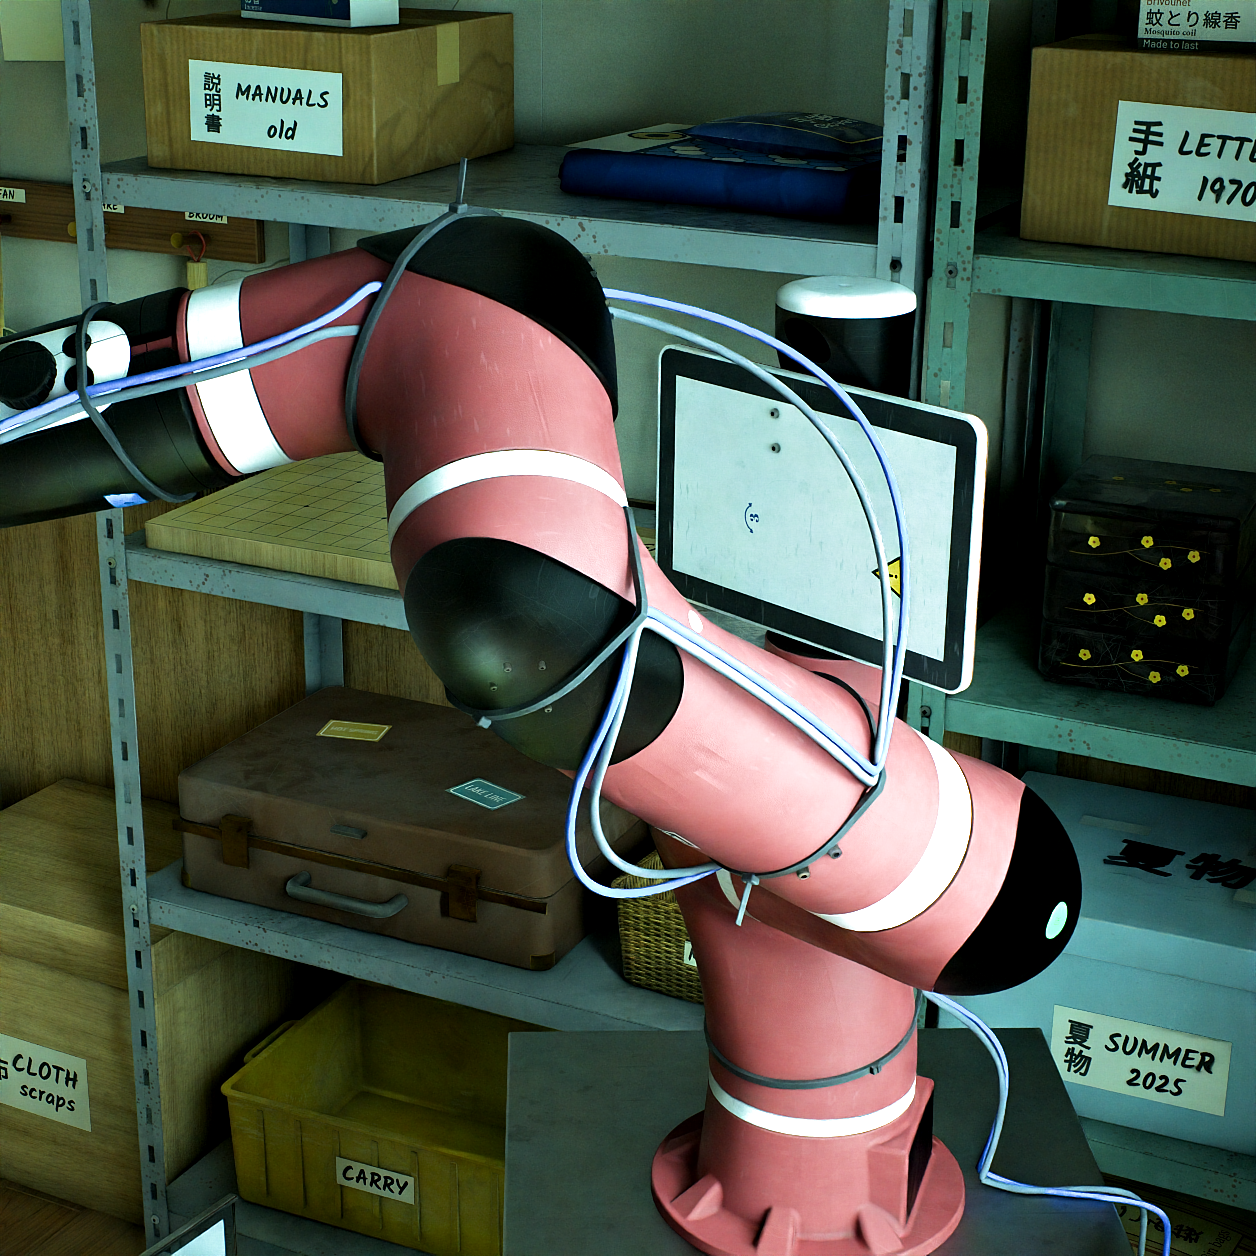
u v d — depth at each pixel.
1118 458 2.112
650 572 0.962
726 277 2.436
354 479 2.540
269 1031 2.889
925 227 1.912
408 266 1.006
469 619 0.926
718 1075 1.481
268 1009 2.879
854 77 2.308
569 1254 1.463
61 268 2.831
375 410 1.004
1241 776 1.913
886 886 1.108
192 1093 2.759
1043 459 2.298
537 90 2.470
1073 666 2.028
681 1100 1.640
